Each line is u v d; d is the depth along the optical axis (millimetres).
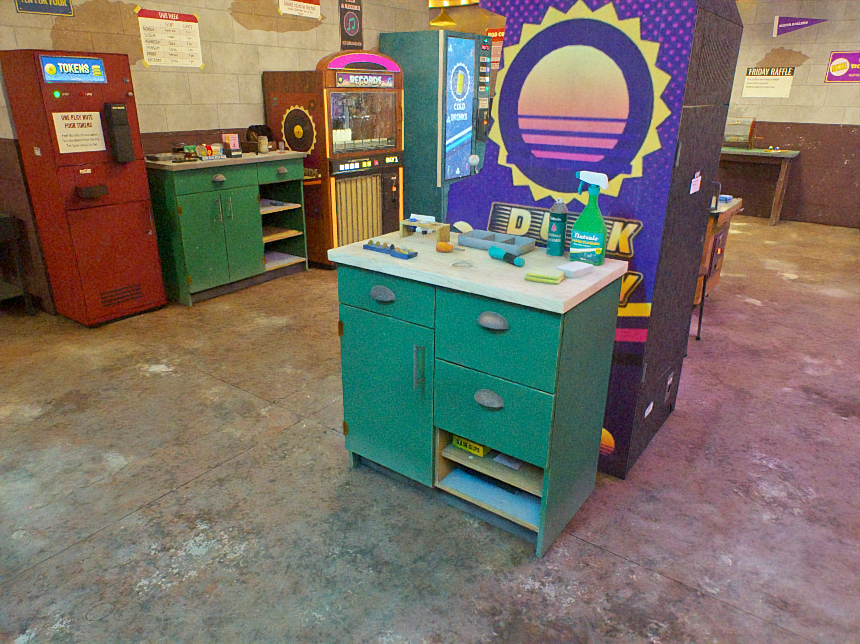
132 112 3427
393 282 1848
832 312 3958
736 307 4027
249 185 4076
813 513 2059
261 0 4398
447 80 5186
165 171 3632
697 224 2256
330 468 2268
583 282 1647
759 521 2017
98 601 1671
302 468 2266
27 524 1959
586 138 1938
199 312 3812
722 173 7062
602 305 1782
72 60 3119
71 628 1587
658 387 2338
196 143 4234
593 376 1864
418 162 5552
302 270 4707
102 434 2469
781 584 1759
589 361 1800
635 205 1907
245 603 1671
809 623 1631
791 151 6461
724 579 1775
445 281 1696
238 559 1826
